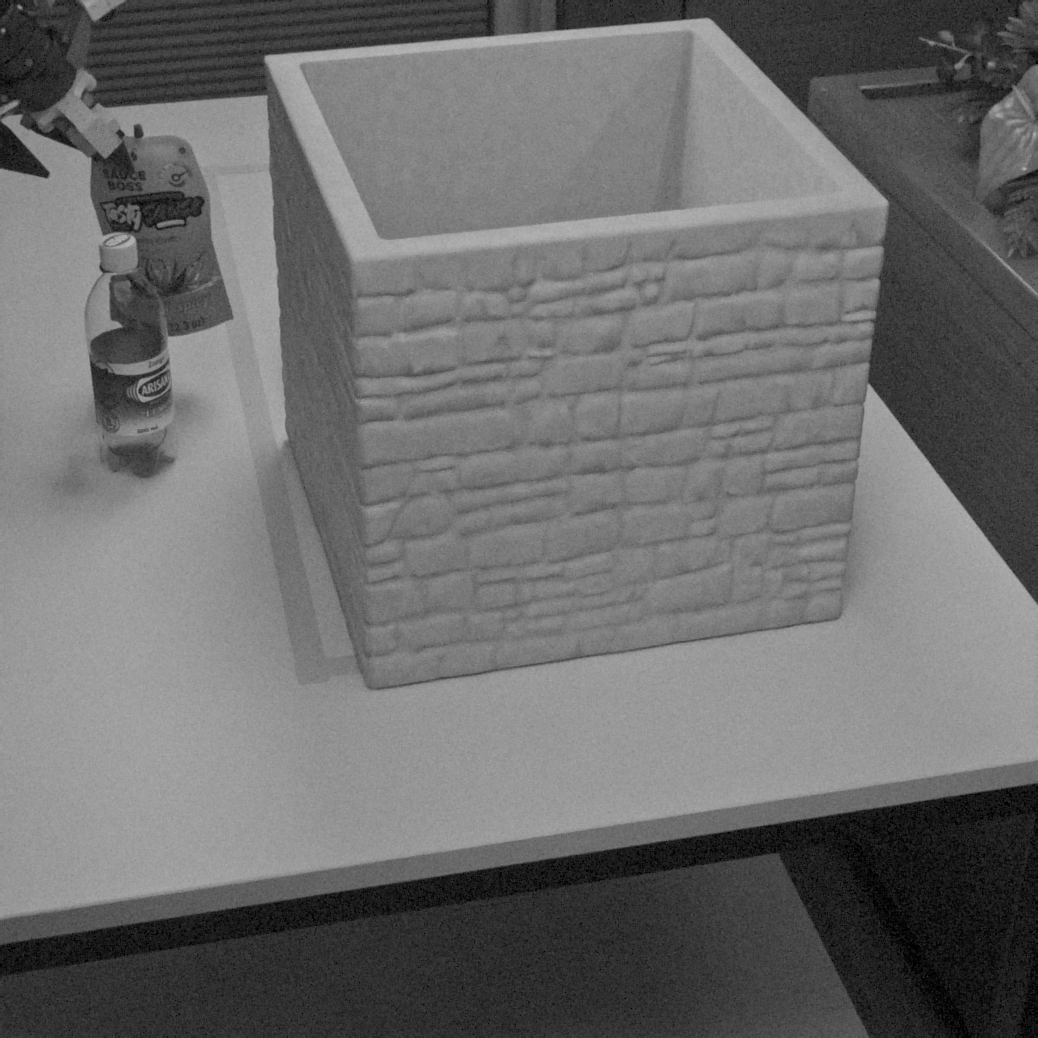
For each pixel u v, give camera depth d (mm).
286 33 3858
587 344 1471
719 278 1469
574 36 1750
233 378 2004
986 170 2100
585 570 1581
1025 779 1542
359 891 1462
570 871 1499
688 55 1773
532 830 1463
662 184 1826
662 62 1774
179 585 1711
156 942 1444
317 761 1524
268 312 2120
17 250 2236
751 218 1451
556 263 1430
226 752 1532
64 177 2398
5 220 2300
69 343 2061
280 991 2128
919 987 2454
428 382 1454
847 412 1562
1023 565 2031
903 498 1832
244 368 2021
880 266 1499
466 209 1793
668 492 1561
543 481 1528
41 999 2116
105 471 1860
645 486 1553
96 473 1857
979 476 2099
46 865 1429
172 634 1654
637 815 1477
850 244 1483
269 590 1706
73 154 2454
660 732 1555
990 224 2055
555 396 1489
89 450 1890
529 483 1525
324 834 1457
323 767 1518
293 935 2195
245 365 2026
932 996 2443
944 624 1674
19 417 1939
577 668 1621
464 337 1443
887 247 2243
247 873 1424
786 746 1543
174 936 1445
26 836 1453
